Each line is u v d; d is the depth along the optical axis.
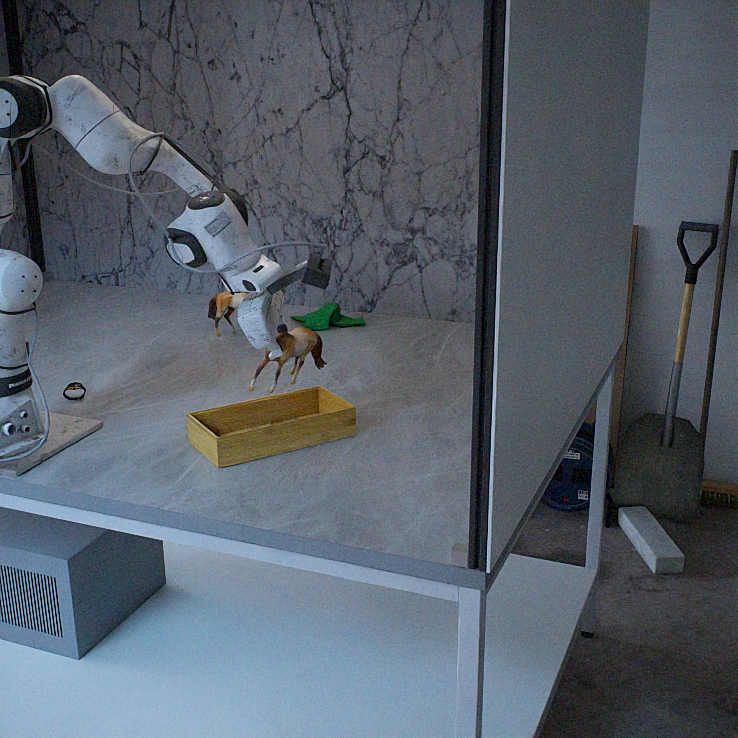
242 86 2.887
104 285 3.277
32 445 2.012
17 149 3.208
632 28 2.222
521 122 1.423
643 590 3.203
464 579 1.591
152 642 2.555
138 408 2.243
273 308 1.942
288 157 2.901
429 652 2.508
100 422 2.135
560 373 1.916
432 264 2.834
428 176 2.761
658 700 2.688
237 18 2.830
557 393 1.911
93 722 2.266
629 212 2.511
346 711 2.297
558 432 1.969
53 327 2.835
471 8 2.581
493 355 1.458
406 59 2.685
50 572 2.427
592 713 2.640
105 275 3.272
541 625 2.616
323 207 2.907
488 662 2.468
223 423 2.083
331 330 2.791
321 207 2.910
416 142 2.744
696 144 3.517
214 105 2.939
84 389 2.286
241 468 1.941
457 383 2.383
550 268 1.720
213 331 2.789
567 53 1.645
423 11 2.630
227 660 2.482
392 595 2.756
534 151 1.515
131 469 1.940
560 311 1.845
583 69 1.780
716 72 3.424
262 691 2.367
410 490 1.847
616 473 3.716
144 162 1.894
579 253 1.951
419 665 2.458
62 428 2.102
